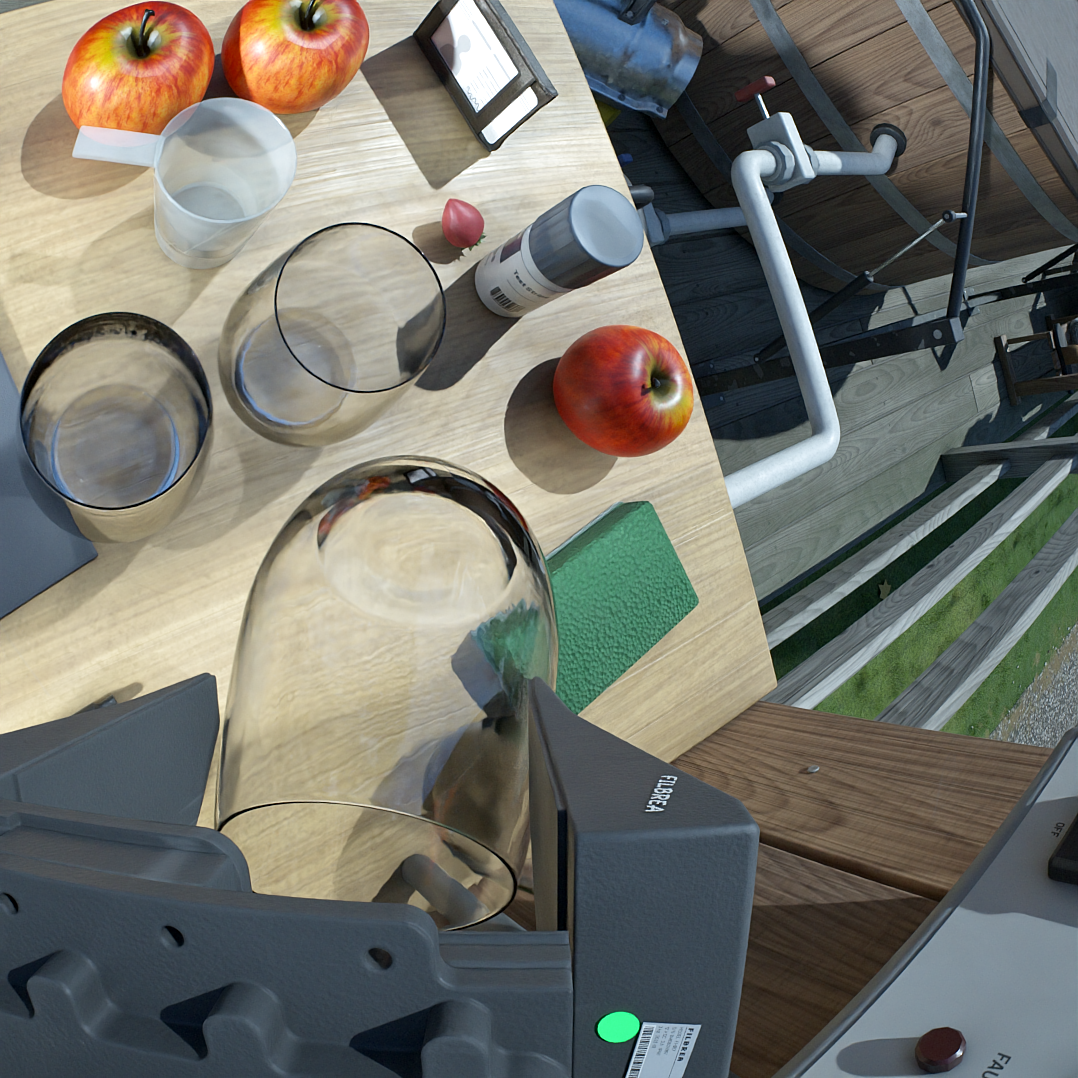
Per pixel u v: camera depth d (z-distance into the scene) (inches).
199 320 12.97
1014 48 34.26
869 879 12.13
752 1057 9.04
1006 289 84.86
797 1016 9.49
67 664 11.78
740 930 3.13
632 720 17.82
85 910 2.39
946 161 46.42
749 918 3.15
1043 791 7.85
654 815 3.27
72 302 11.72
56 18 10.88
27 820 2.91
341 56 11.93
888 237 57.94
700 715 18.91
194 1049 2.27
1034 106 36.60
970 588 88.45
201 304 12.97
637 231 13.17
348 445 14.48
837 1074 5.42
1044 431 82.53
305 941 2.39
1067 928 5.71
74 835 2.89
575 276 13.45
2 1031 2.21
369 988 2.40
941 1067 4.88
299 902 2.47
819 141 51.43
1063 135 37.35
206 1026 2.19
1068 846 6.43
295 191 13.80
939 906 7.04
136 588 12.46
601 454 17.40
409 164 15.01
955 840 11.76
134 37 9.89
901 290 81.35
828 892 11.96
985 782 12.90
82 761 4.06
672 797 3.48
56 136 11.26
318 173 14.02
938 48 38.73
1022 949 5.78
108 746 4.37
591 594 15.71
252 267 13.44
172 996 2.41
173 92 10.54
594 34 43.72
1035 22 37.30
